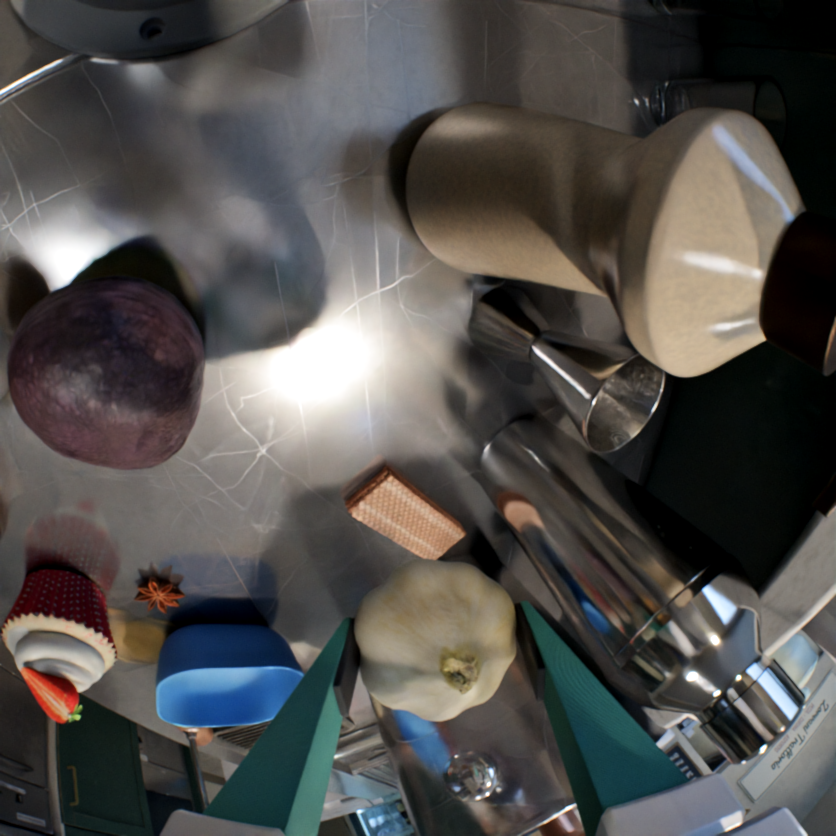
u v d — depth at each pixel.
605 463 0.221
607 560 0.173
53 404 0.097
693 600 0.139
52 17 0.062
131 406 0.111
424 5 0.118
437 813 0.173
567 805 0.145
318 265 0.164
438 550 0.283
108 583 0.197
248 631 0.241
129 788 1.101
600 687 0.076
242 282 0.154
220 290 0.152
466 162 0.121
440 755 0.194
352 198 0.154
